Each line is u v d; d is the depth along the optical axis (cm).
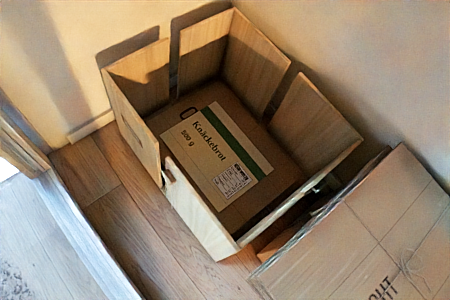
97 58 80.2
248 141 107.0
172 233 96.0
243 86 110.9
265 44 88.3
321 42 80.2
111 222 94.1
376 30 65.2
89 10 65.9
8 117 69.2
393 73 67.7
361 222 61.6
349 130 80.1
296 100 91.4
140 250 92.2
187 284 90.5
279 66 88.9
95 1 65.0
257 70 98.7
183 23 93.0
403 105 70.1
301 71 92.9
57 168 97.8
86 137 103.9
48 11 58.9
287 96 93.8
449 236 63.7
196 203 66.9
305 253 57.2
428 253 61.2
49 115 84.3
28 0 54.1
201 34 89.9
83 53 75.2
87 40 72.6
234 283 92.9
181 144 102.4
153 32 87.2
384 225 62.2
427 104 64.7
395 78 68.0
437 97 61.9
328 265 56.9
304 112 91.4
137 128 74.9
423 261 60.3
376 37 66.2
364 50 70.8
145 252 92.3
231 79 114.8
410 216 64.1
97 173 99.6
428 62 59.5
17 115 75.8
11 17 54.4
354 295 55.2
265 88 100.7
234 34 97.5
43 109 80.7
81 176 98.2
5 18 53.8
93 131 105.0
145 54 80.2
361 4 64.5
